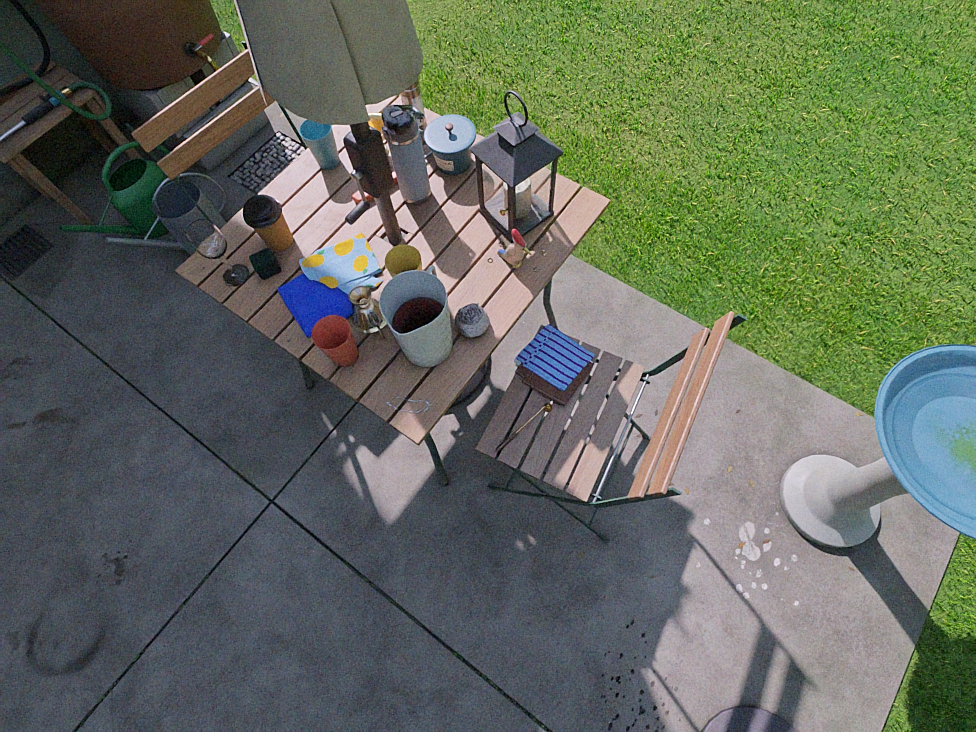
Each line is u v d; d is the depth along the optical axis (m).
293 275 1.369
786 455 1.853
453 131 1.394
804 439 1.872
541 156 1.184
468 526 1.814
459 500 1.849
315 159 1.466
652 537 1.770
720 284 2.134
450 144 1.376
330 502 1.869
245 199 2.432
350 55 0.836
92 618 1.759
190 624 1.736
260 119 2.570
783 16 2.722
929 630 1.629
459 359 1.242
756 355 2.005
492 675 1.636
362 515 1.846
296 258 1.379
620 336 2.065
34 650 1.729
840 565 1.707
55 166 2.504
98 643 1.728
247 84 2.439
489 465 1.892
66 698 1.670
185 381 2.084
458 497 1.854
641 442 1.897
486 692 1.619
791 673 1.598
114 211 2.444
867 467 1.522
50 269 2.332
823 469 1.761
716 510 1.793
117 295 2.260
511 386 1.519
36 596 1.795
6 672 1.708
